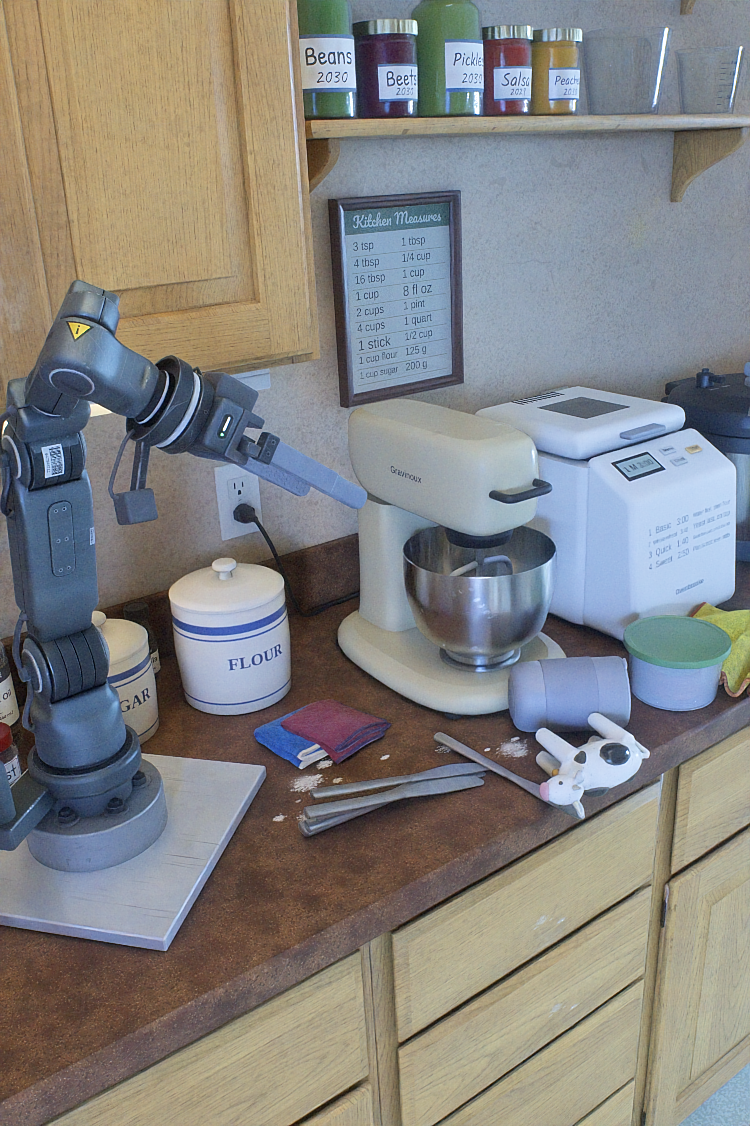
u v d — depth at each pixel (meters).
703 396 1.636
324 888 0.963
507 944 1.105
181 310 0.983
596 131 1.563
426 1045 1.072
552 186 1.646
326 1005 0.952
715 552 1.440
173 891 0.943
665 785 1.250
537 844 1.063
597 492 1.351
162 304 0.970
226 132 0.956
